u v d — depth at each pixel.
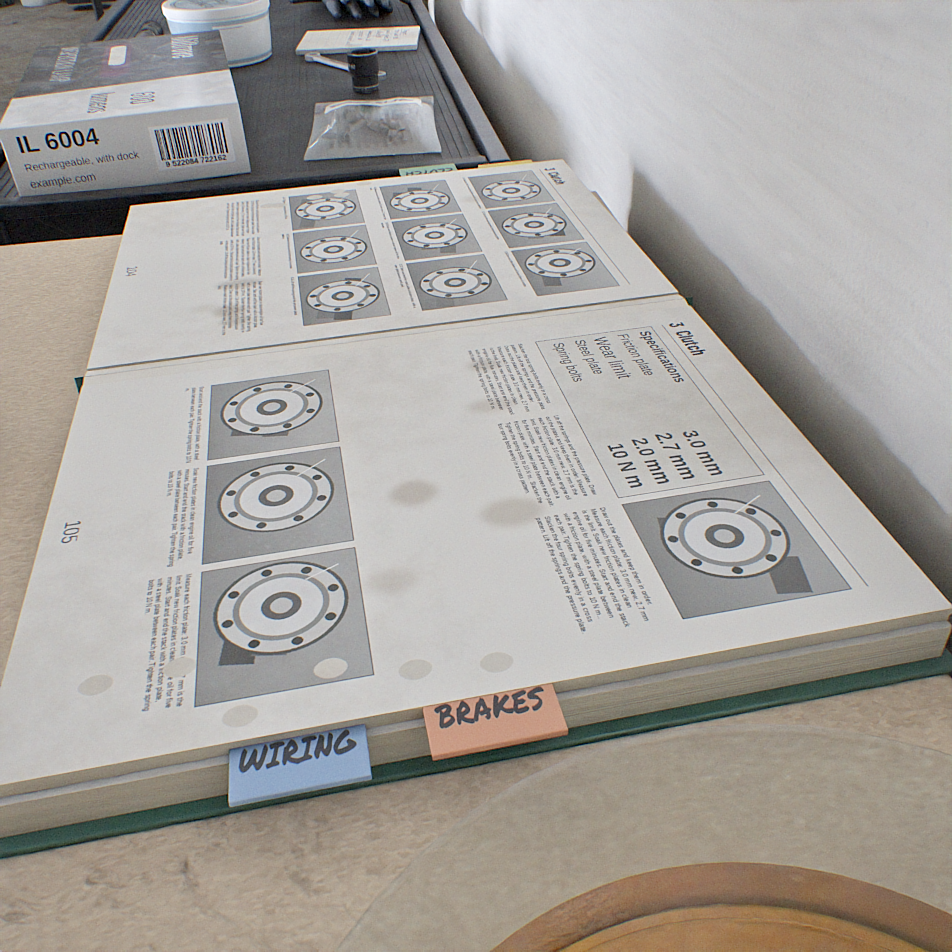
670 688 0.260
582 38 0.680
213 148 0.758
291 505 0.318
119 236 0.576
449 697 0.248
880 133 0.316
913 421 0.317
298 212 0.538
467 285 0.451
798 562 0.285
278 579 0.288
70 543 0.306
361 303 0.440
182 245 0.505
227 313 0.437
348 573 0.289
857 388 0.351
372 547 0.299
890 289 0.321
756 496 0.312
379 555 0.295
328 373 0.389
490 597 0.278
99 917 0.225
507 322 0.418
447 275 0.461
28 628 0.276
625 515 0.306
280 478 0.331
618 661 0.256
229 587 0.286
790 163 0.383
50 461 0.382
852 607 0.269
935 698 0.268
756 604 0.272
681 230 0.521
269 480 0.330
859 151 0.330
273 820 0.245
